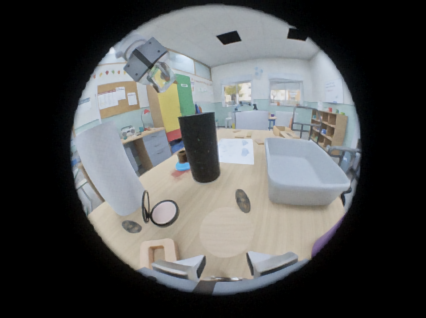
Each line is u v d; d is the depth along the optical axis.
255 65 2.809
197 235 0.144
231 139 0.629
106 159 0.129
